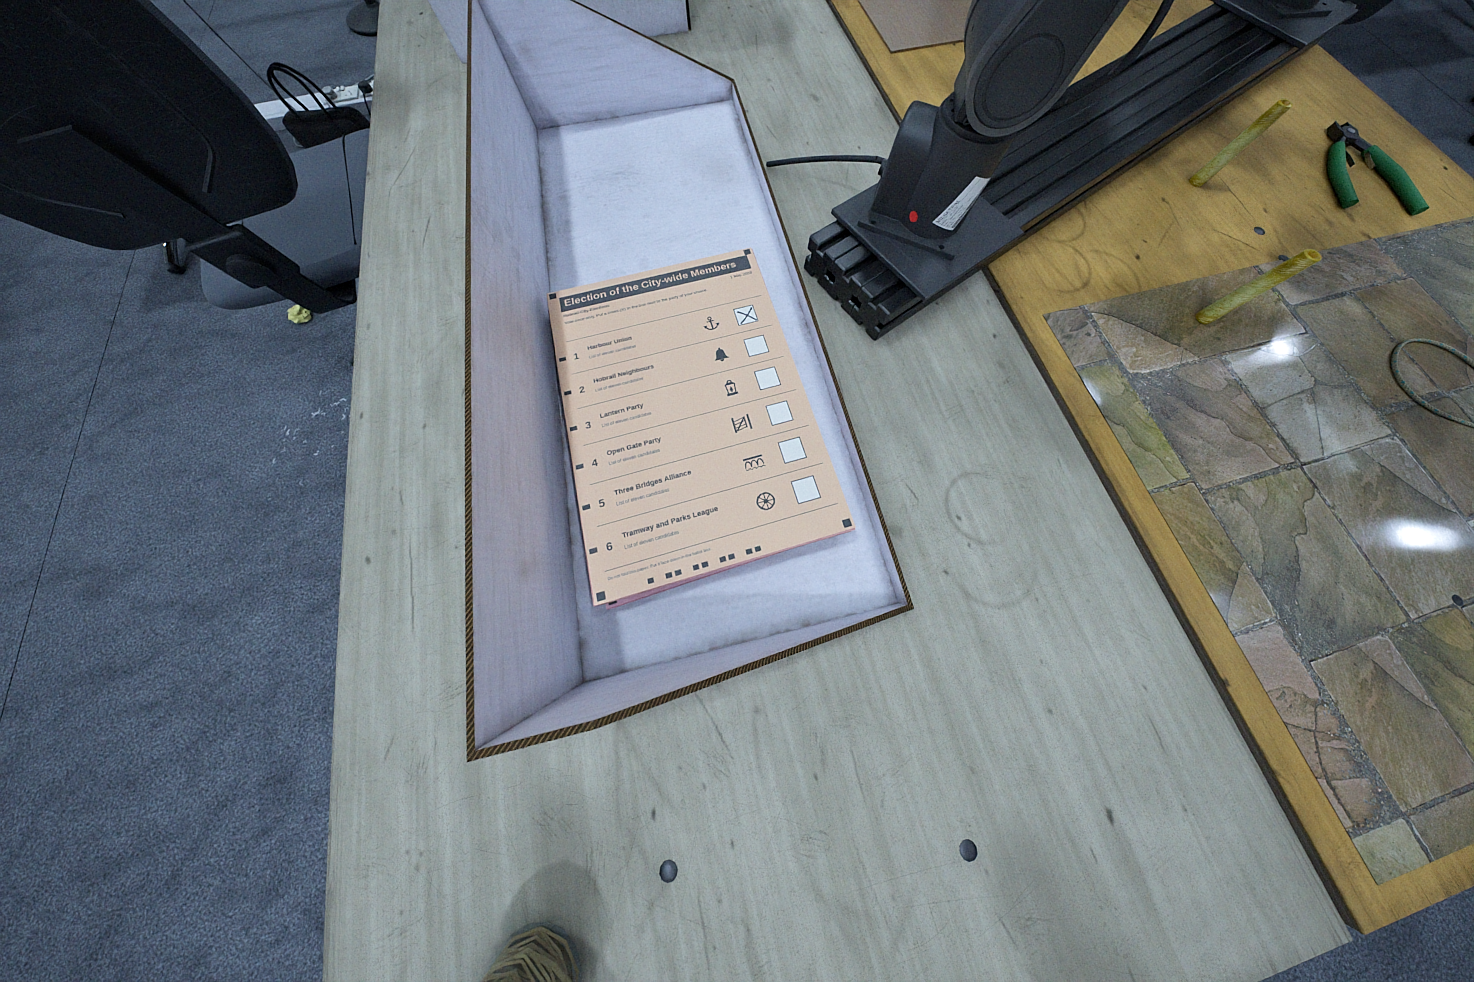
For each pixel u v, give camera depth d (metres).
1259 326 0.373
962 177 0.287
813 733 0.269
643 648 0.282
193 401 1.192
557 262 0.391
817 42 0.511
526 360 0.295
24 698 0.940
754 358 0.322
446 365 0.359
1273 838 0.250
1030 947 0.234
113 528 1.070
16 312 1.299
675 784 0.260
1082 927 0.237
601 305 0.338
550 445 0.305
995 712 0.273
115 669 0.961
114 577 1.030
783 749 0.266
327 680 0.955
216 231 0.573
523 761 0.264
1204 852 0.248
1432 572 0.302
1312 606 0.294
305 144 1.352
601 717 0.169
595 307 0.337
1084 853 0.248
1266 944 0.234
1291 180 0.435
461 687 0.277
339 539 1.062
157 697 0.942
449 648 0.285
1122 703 0.275
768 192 0.400
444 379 0.354
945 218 0.319
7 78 0.399
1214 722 0.271
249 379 1.216
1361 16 0.836
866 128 0.459
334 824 0.252
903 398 0.348
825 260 0.356
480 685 0.175
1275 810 0.255
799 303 0.375
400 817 0.254
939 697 0.276
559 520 0.293
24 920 0.810
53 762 0.899
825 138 0.453
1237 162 0.444
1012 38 0.207
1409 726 0.269
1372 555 0.306
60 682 0.951
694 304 0.339
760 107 0.470
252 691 0.947
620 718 0.172
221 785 0.887
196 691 0.947
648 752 0.265
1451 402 0.348
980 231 0.349
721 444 0.298
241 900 0.824
